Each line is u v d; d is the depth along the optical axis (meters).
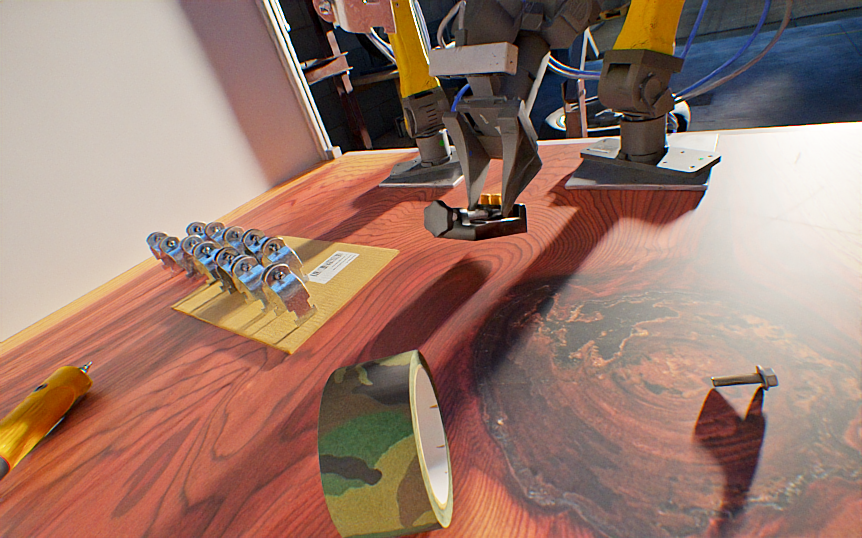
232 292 0.621
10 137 0.676
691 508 0.249
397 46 0.729
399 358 0.270
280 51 1.036
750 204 0.491
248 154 1.006
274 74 1.041
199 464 0.370
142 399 0.469
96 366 0.552
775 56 3.383
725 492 0.251
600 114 1.919
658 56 0.537
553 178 0.689
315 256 0.657
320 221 0.788
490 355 0.393
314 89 2.955
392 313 0.487
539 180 0.696
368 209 0.778
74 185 0.747
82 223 0.761
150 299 0.686
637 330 0.374
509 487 0.286
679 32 5.140
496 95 0.452
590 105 2.083
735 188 0.528
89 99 0.753
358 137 2.983
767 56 3.437
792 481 0.248
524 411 0.333
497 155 0.529
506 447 0.311
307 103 1.092
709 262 0.425
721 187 0.538
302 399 0.406
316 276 0.601
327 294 0.551
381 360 0.275
